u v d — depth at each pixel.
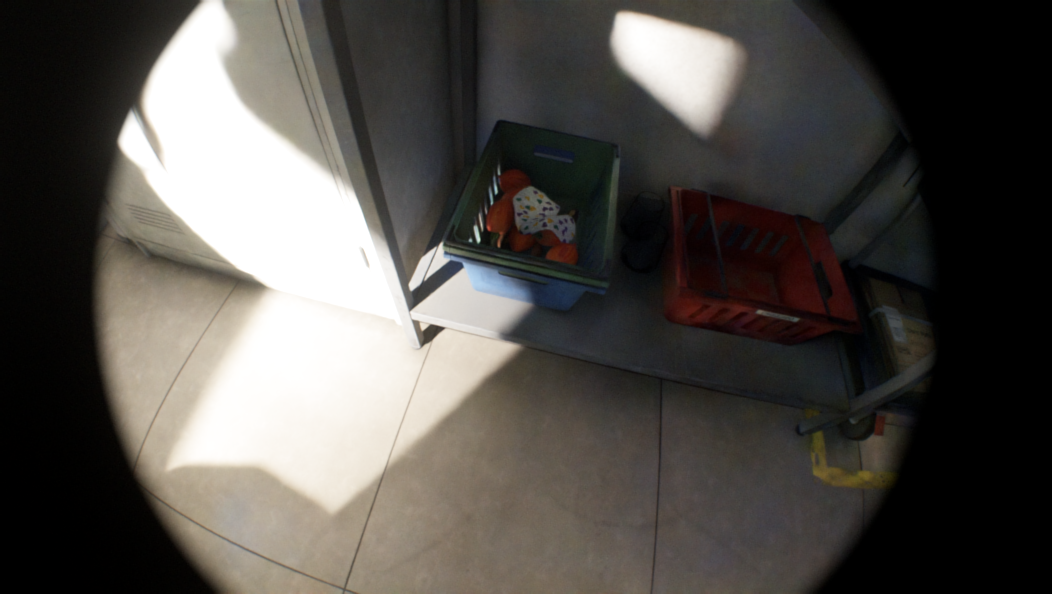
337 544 0.681
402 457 0.788
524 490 0.774
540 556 0.706
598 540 0.729
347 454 0.779
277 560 0.648
